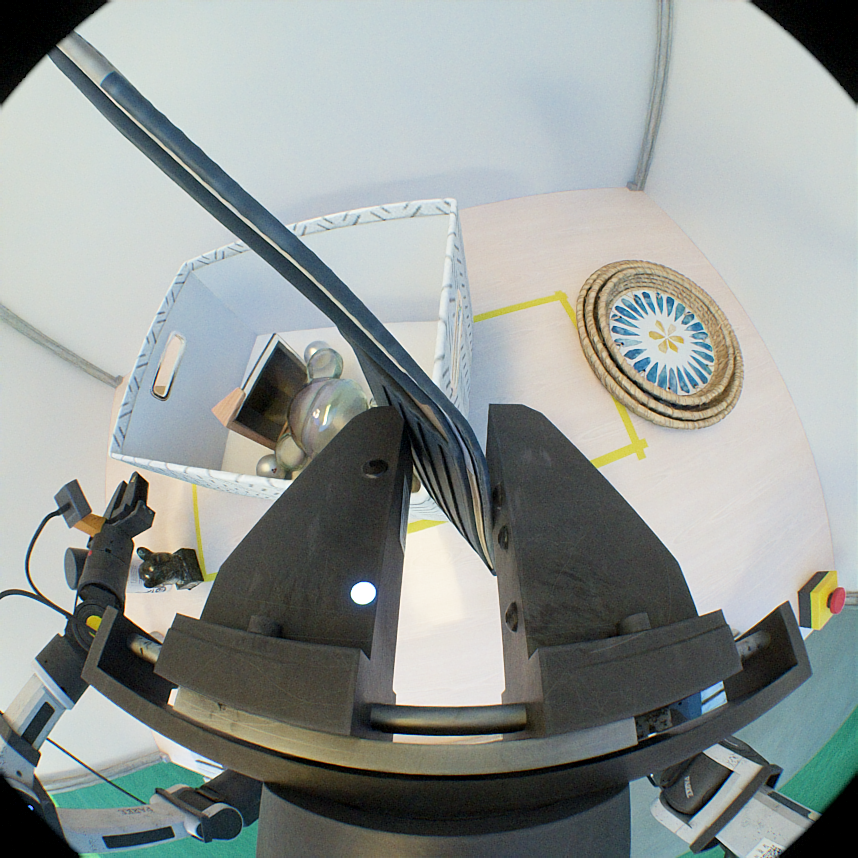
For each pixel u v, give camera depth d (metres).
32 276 0.245
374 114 0.331
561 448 0.081
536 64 0.261
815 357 0.254
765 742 0.488
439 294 0.413
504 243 0.503
